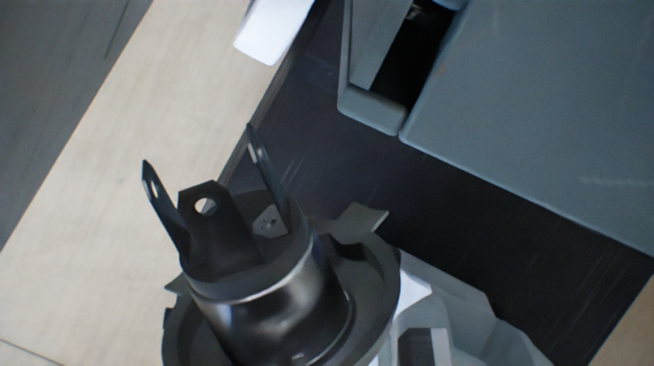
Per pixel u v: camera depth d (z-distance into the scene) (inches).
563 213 22.26
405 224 54.77
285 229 8.00
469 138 21.78
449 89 21.46
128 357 65.29
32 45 16.77
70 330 64.80
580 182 22.02
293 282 7.96
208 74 59.49
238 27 54.71
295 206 8.17
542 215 54.43
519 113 21.58
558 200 22.16
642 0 20.80
